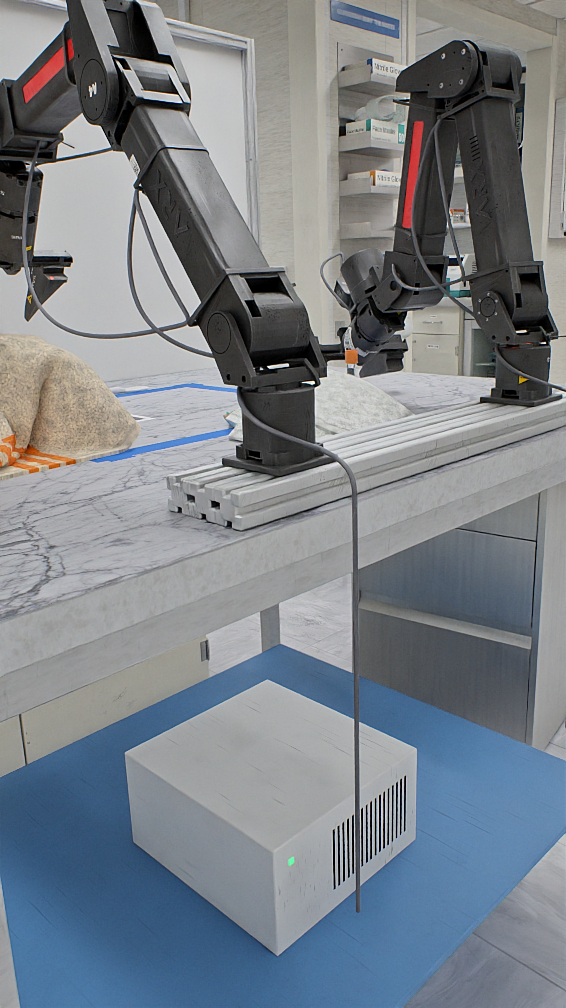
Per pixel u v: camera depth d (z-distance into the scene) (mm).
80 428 873
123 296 1491
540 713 1759
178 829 1141
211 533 593
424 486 732
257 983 993
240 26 2845
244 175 1646
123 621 513
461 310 4630
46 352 850
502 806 1304
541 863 1495
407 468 729
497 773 1389
